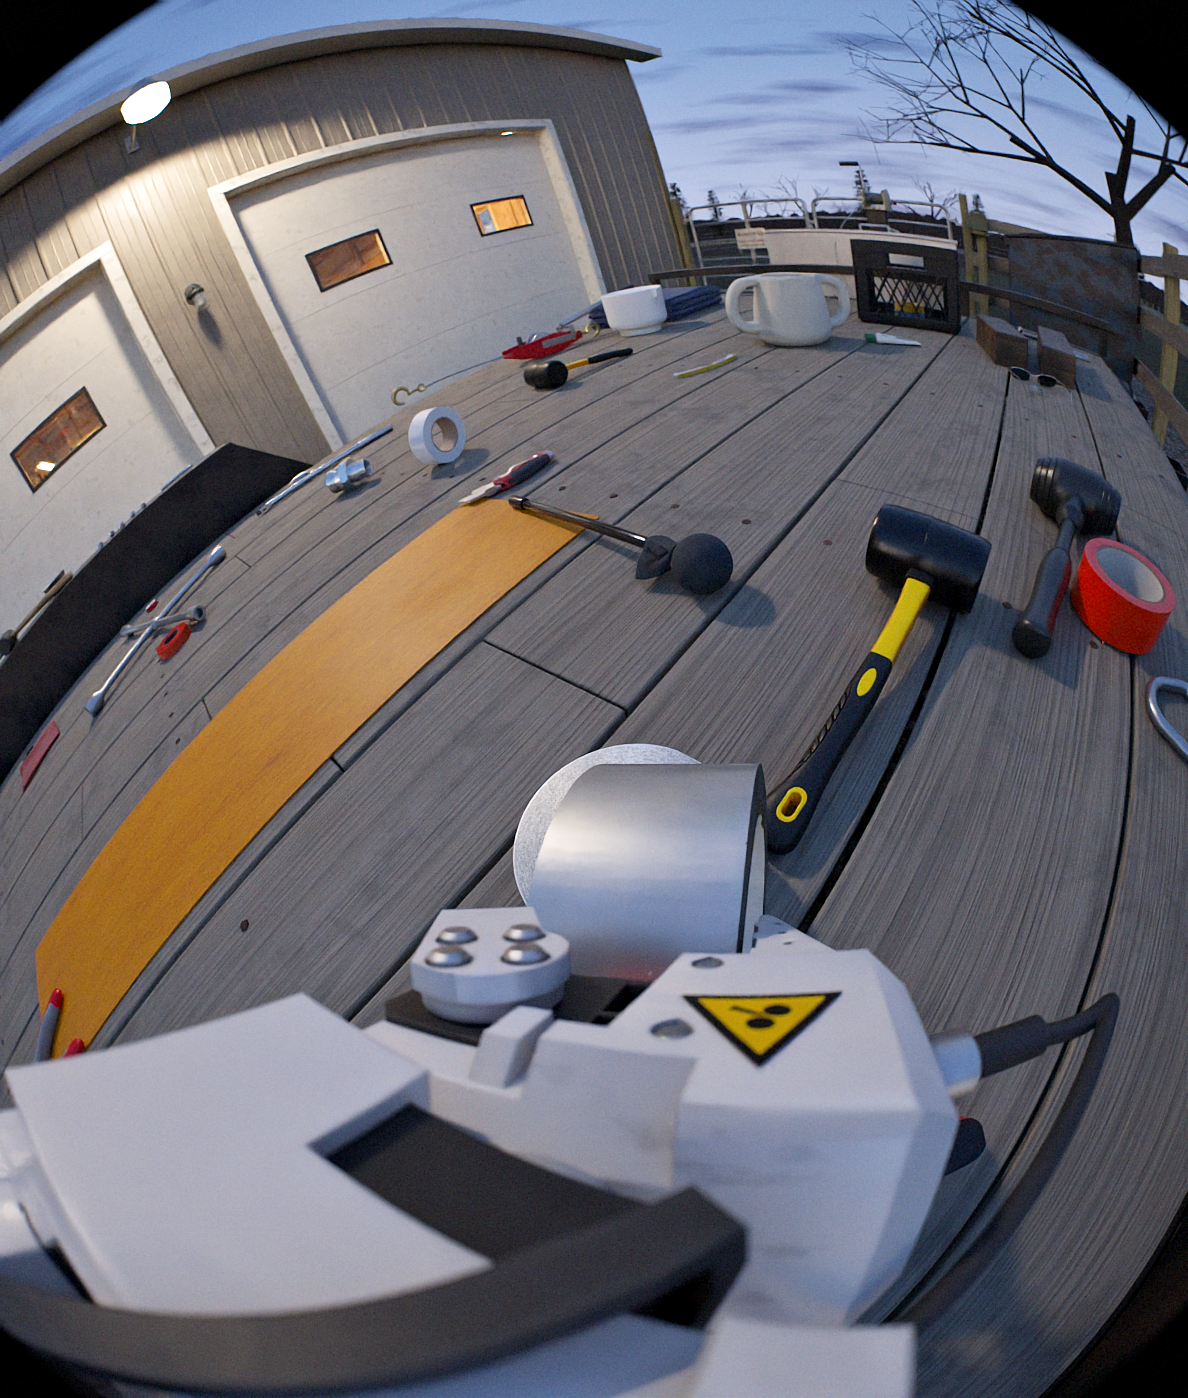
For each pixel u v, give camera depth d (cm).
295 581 74.7
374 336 296.4
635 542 48.6
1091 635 30.2
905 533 34.4
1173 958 14.6
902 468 51.8
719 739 35.1
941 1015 20.1
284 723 50.2
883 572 37.5
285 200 184.2
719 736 35.2
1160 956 15.2
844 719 30.1
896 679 33.9
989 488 132.7
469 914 8.6
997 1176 13.6
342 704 49.0
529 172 285.6
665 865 10.9
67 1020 31.6
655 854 11.2
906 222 256.0
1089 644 29.8
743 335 111.6
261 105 106.0
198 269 169.6
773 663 38.0
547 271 362.2
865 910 25.2
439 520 71.3
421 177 235.3
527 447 82.2
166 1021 30.5
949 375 72.3
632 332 134.8
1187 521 33.3
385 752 43.2
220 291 190.2
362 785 41.5
